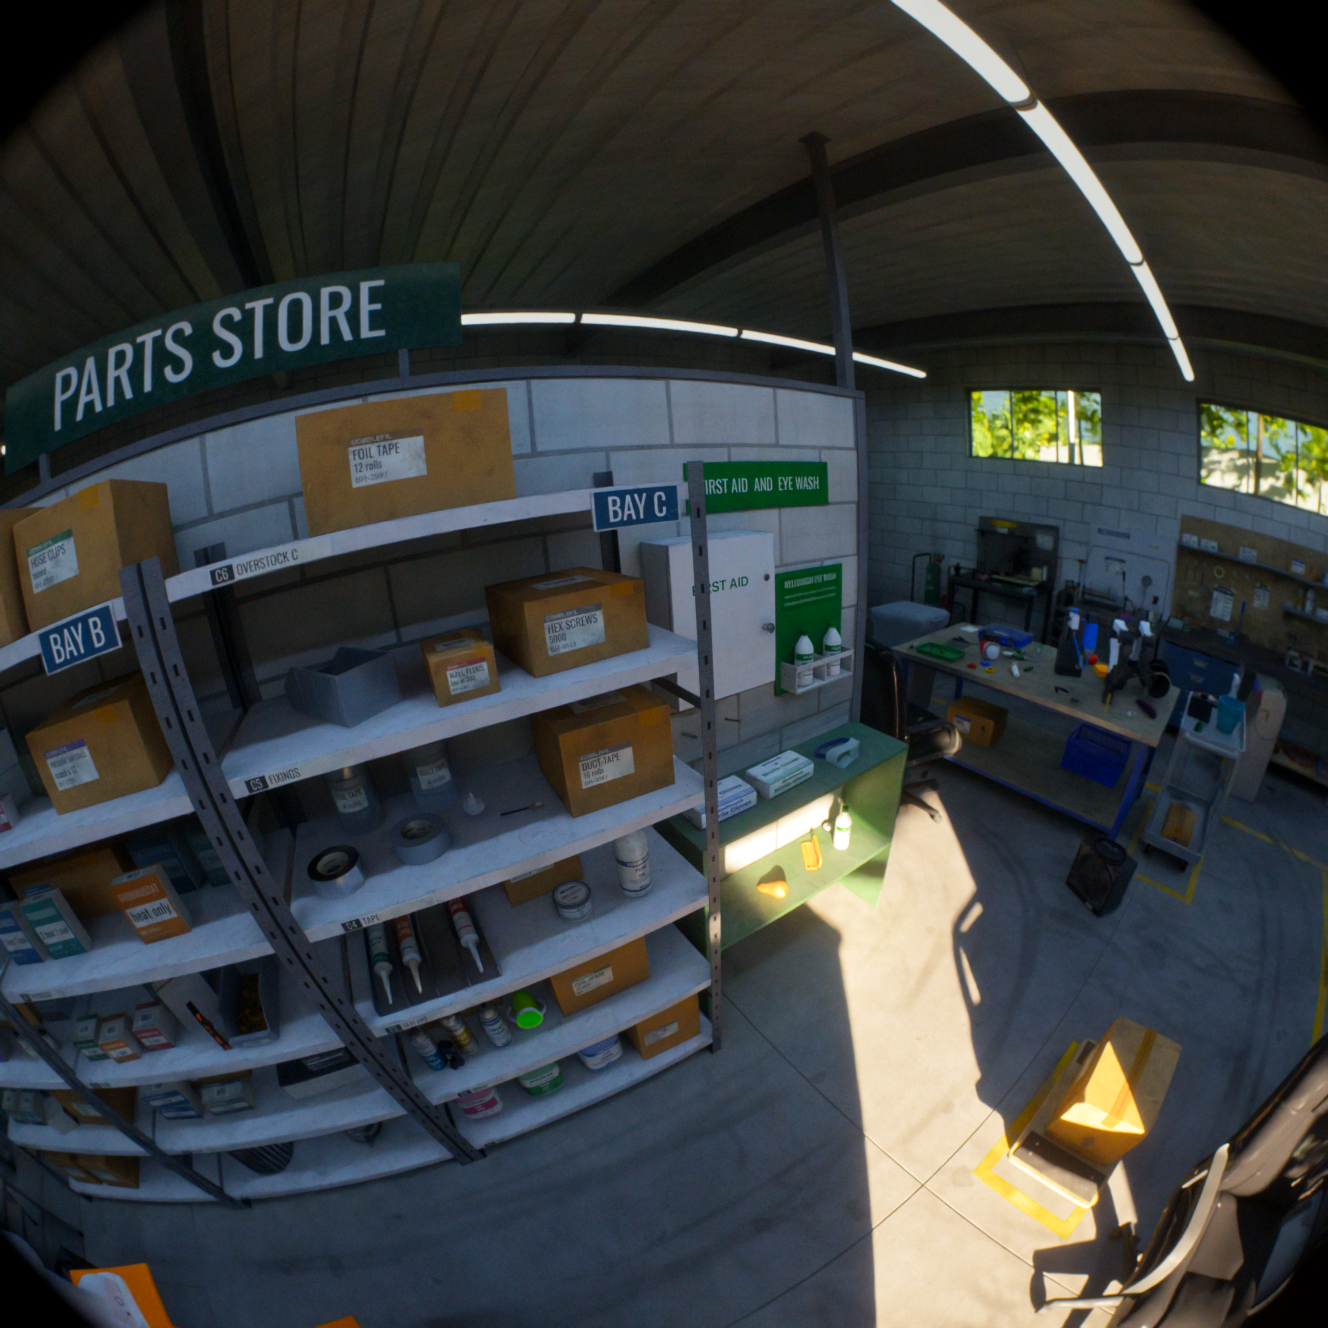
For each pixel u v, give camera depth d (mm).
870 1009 1760
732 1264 892
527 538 1274
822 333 4461
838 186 1571
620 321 2787
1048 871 2253
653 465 1389
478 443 799
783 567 1740
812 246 2442
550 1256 919
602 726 1111
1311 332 881
